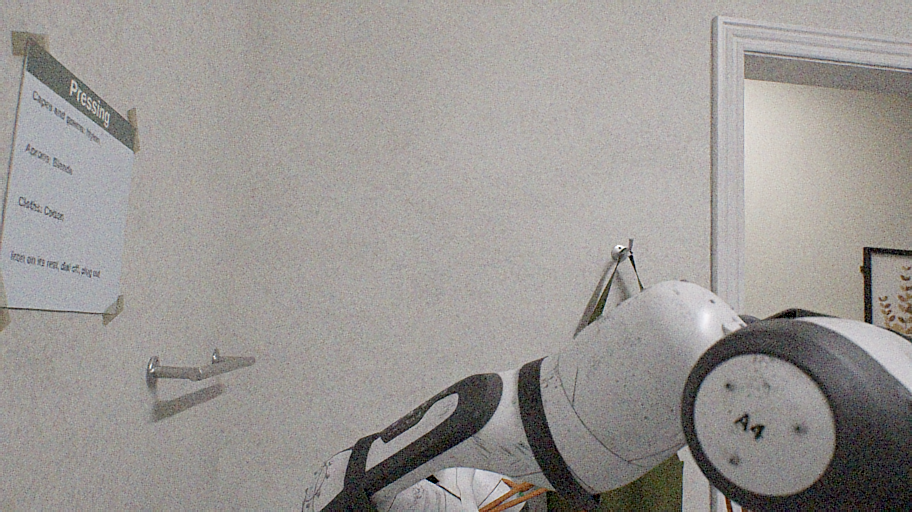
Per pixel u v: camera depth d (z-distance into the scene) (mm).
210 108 951
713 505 1259
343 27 1277
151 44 697
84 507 604
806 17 1416
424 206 1258
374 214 1243
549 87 1319
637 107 1340
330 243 1226
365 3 1289
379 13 1290
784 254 2728
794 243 2740
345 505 554
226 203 1090
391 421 1204
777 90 2811
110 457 658
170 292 819
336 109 1257
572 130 1315
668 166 1334
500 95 1304
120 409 677
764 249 2719
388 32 1288
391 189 1253
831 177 2798
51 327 519
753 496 317
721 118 1342
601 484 472
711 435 329
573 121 1318
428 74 1289
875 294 2751
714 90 1359
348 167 1247
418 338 1227
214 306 1053
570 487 477
